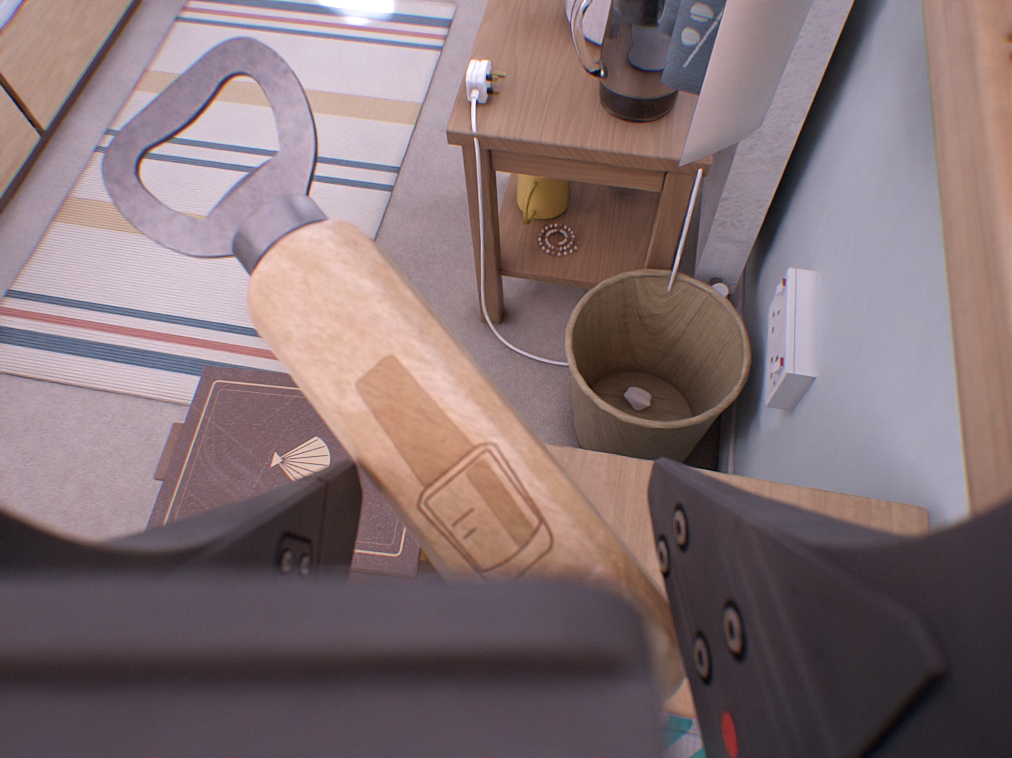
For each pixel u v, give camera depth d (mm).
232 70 167
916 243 611
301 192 162
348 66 1807
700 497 115
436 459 141
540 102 1032
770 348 925
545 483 139
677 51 525
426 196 1612
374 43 1844
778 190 1204
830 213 879
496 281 1328
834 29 823
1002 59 159
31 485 1319
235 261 1536
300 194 158
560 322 1453
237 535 88
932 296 564
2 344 1454
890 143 712
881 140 739
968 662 55
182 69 1815
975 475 133
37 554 53
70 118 1750
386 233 1567
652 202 1383
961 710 56
